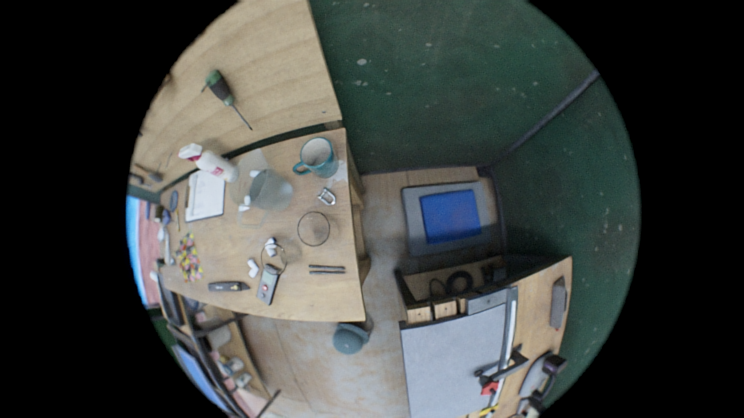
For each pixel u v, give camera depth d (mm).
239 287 449
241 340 994
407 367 460
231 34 119
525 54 301
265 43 180
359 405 1112
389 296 1304
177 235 486
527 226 972
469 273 1124
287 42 198
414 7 227
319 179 516
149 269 1227
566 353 416
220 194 507
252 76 245
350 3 205
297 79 302
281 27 159
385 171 1300
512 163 1048
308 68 280
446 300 545
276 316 456
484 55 360
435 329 482
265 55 207
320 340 1240
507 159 1095
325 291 471
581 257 509
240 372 918
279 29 162
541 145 734
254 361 1161
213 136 370
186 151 273
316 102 395
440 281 1112
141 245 1282
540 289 519
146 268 1219
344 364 1204
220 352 941
